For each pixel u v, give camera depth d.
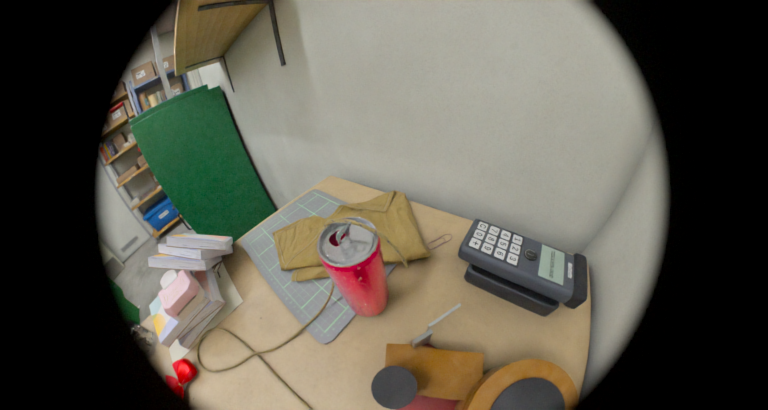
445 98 0.272
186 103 0.653
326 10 0.274
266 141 0.784
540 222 0.281
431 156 0.350
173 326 0.136
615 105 0.124
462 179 0.337
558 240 0.272
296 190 0.876
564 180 0.222
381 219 0.340
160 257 0.176
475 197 0.341
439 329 0.189
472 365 0.130
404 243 0.280
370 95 0.347
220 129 0.865
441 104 0.281
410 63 0.268
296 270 0.262
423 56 0.249
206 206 0.904
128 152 1.209
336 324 0.203
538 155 0.232
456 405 0.112
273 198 1.274
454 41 0.212
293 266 0.263
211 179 0.898
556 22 0.121
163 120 0.576
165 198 1.704
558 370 0.087
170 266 0.179
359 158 0.474
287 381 0.145
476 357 0.136
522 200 0.284
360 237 0.154
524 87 0.195
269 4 0.317
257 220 1.234
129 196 1.321
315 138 0.538
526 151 0.241
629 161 0.138
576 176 0.206
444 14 0.193
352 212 0.372
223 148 0.914
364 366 0.163
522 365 0.104
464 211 0.375
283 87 0.489
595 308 0.149
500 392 0.091
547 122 0.200
